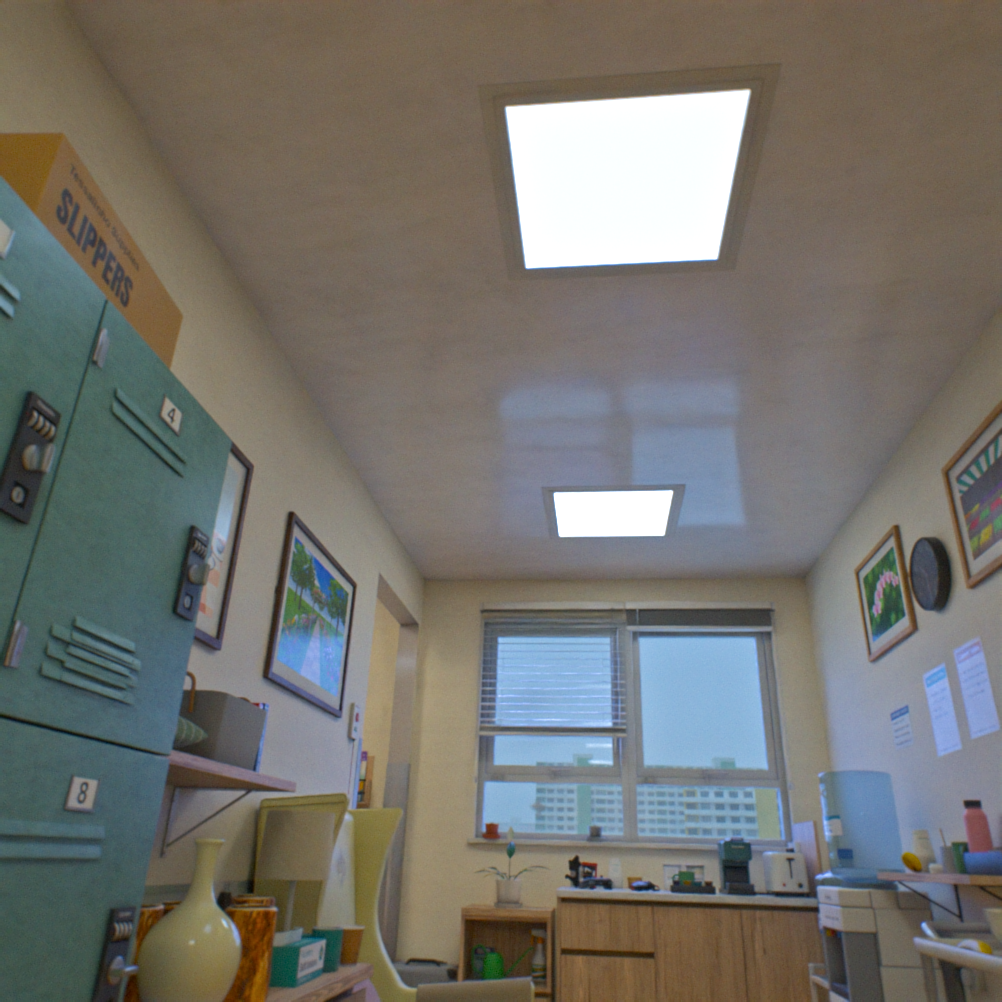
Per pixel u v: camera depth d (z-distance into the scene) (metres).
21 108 1.503
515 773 4.511
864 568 3.647
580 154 1.939
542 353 2.713
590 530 4.135
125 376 1.047
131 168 1.861
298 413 2.889
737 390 2.887
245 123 1.891
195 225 2.158
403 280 2.390
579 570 4.722
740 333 2.579
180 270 2.075
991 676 2.505
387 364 2.802
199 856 1.487
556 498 3.783
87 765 0.956
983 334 2.521
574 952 3.619
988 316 2.463
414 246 2.256
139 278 1.220
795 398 2.925
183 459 1.185
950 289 2.354
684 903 3.654
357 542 3.580
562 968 3.567
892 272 2.295
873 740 3.590
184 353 2.089
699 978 3.497
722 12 1.611
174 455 1.166
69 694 0.926
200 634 2.109
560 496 3.761
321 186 2.063
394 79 1.772
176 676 1.162
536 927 4.111
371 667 4.782
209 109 1.859
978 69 1.709
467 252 2.272
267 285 2.430
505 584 4.908
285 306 2.521
